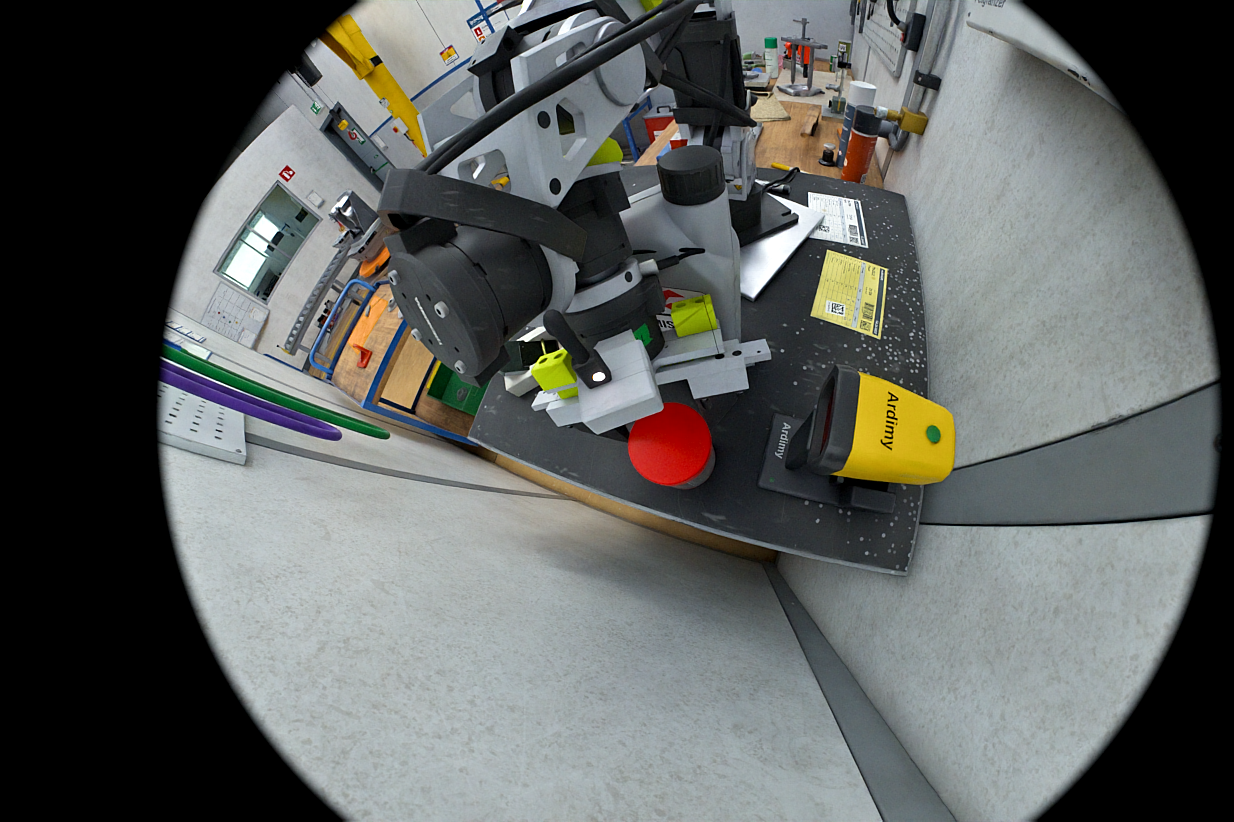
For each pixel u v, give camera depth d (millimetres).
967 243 259
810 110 672
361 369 873
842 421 167
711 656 309
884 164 586
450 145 56
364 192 2570
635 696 200
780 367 372
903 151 448
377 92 1031
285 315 2061
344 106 1211
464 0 678
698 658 297
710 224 170
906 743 145
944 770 93
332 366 941
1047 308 142
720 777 122
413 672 119
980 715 100
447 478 710
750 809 95
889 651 248
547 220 91
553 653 224
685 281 215
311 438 372
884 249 408
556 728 134
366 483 370
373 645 116
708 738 163
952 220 290
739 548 1217
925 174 359
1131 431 67
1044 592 103
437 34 888
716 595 571
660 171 141
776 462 327
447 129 79
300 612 89
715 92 214
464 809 50
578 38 58
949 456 155
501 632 220
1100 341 92
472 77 72
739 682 258
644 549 820
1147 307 53
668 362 202
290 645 63
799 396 357
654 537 1065
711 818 87
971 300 257
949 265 306
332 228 2335
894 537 289
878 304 378
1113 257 71
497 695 142
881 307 376
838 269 406
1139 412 63
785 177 486
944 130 269
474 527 464
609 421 133
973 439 232
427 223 71
